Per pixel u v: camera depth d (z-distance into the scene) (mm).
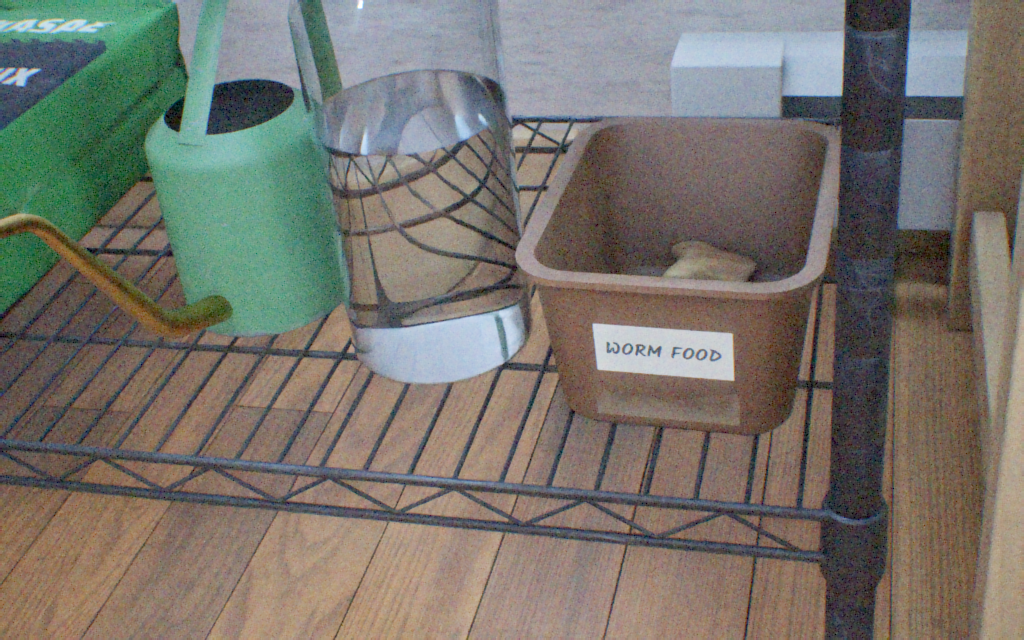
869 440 603
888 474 890
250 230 780
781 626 789
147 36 1014
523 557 863
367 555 881
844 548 636
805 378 989
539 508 901
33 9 1080
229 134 763
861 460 609
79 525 940
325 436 995
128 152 995
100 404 1064
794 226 782
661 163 790
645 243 817
